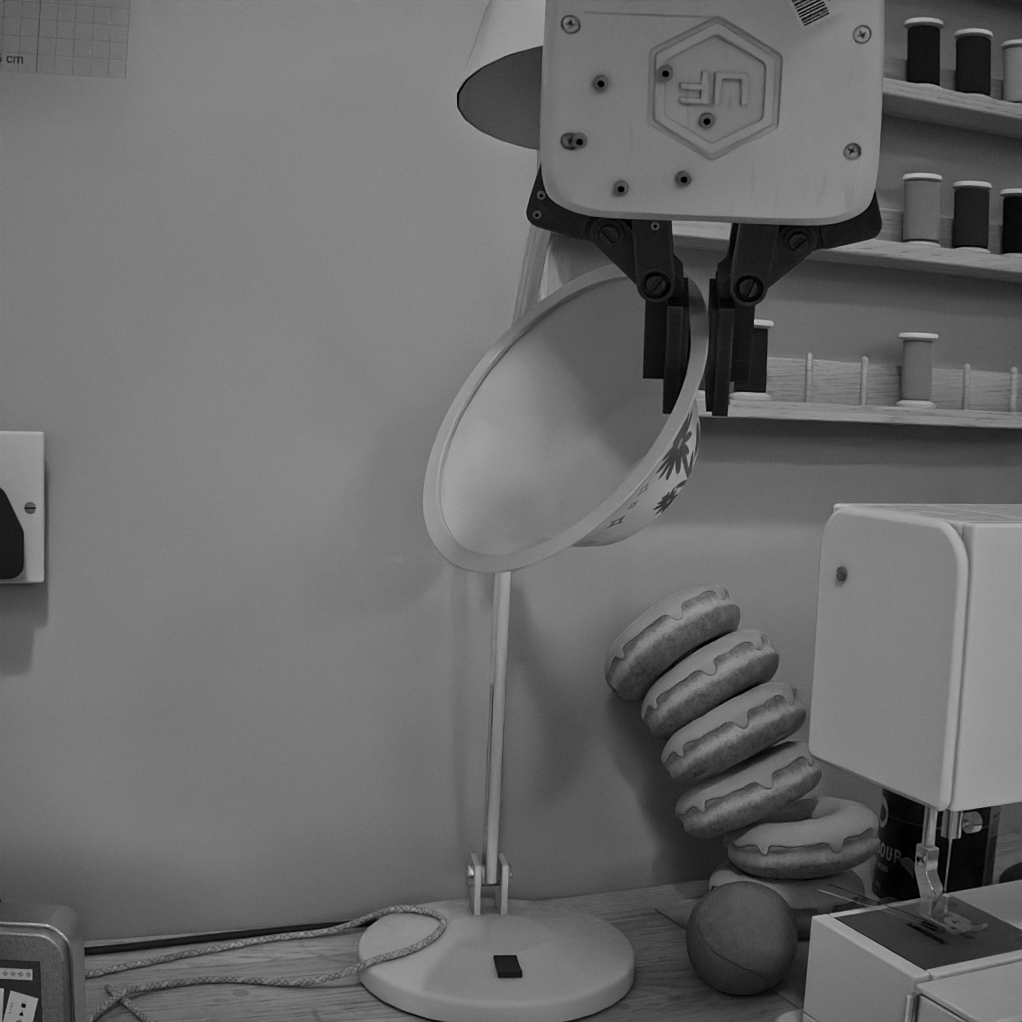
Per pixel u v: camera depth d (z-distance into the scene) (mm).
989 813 877
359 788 871
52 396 780
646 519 477
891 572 583
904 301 995
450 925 788
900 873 888
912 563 569
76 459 788
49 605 790
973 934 611
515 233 877
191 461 814
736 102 388
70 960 507
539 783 918
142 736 817
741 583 962
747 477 957
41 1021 499
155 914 828
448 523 501
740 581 962
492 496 514
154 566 811
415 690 880
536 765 916
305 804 859
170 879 830
